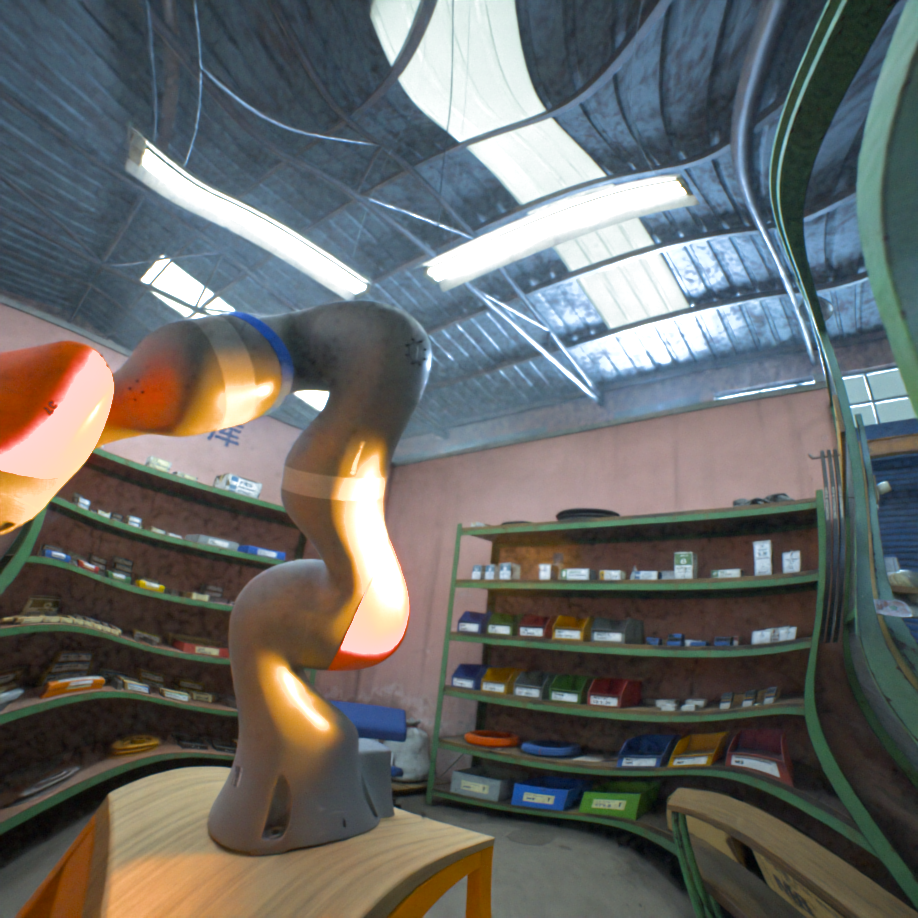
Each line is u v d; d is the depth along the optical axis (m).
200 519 2.791
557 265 5.627
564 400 7.627
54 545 2.035
